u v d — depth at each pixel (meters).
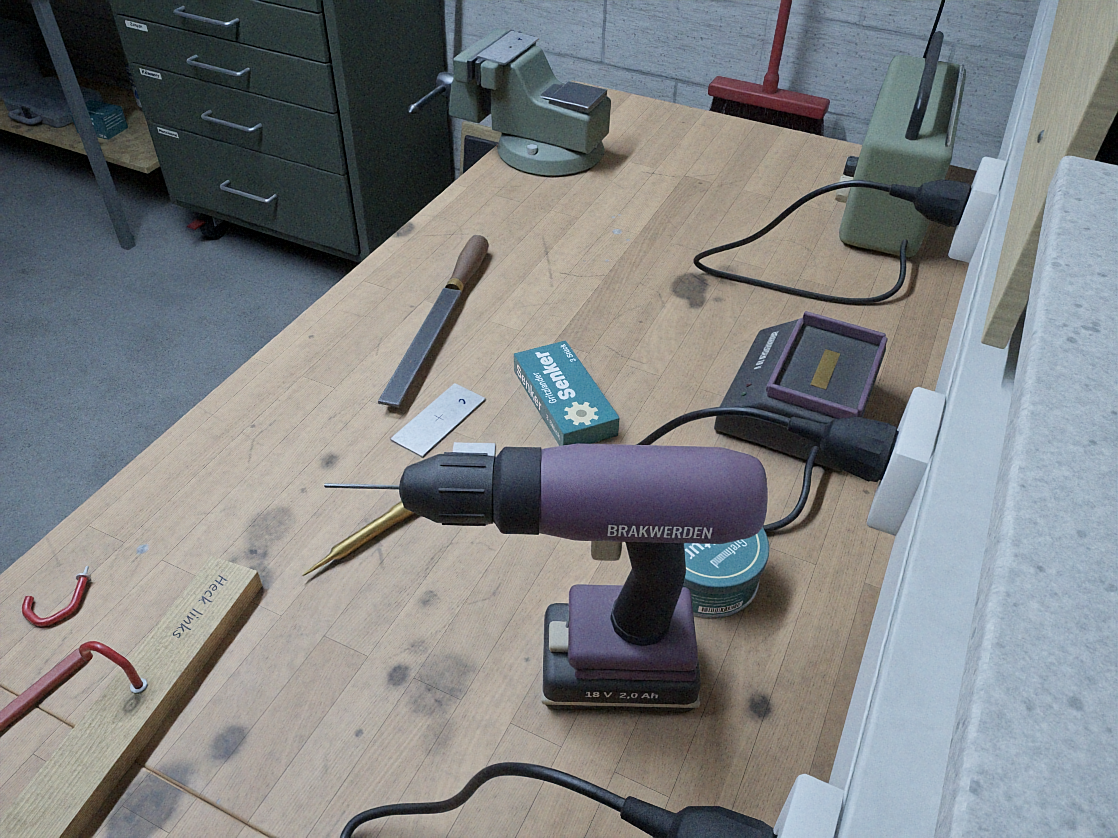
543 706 0.678
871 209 1.088
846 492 0.841
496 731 0.663
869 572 0.775
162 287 2.562
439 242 1.129
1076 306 0.378
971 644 0.275
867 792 0.406
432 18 2.319
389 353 0.971
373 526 0.782
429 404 0.915
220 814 0.615
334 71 2.072
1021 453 0.315
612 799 0.448
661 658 0.631
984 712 0.243
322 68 2.062
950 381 0.631
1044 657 0.256
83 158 3.086
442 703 0.678
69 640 0.709
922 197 0.878
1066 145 0.510
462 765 0.644
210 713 0.668
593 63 2.278
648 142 1.335
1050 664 0.254
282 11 2.011
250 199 2.451
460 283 1.033
